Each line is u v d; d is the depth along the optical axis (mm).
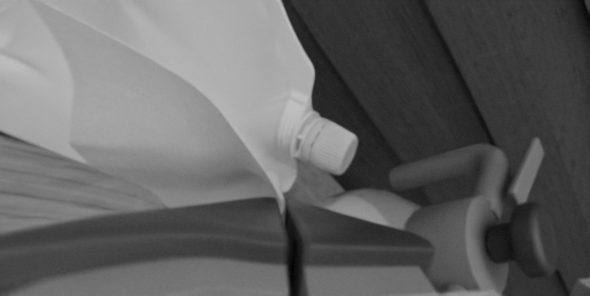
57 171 212
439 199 424
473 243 174
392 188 438
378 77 323
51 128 204
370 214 284
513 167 356
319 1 278
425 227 187
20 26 197
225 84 175
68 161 215
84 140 94
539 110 306
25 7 197
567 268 459
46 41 194
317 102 366
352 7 279
